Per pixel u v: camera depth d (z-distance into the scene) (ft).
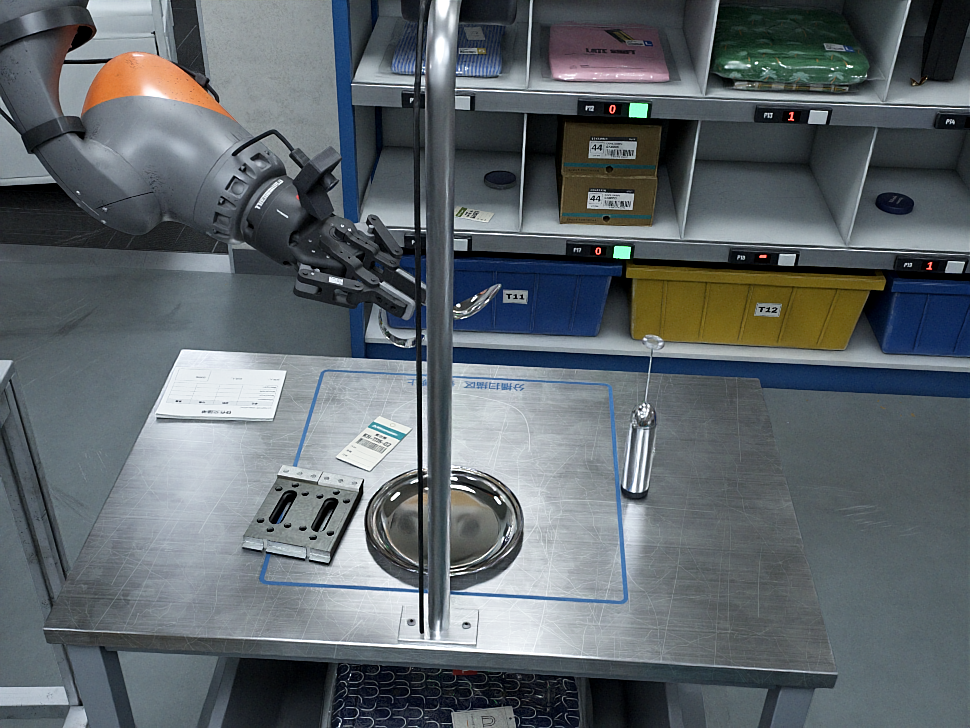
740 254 8.126
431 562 3.454
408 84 7.592
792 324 8.728
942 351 8.808
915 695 6.523
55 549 5.174
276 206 3.262
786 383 8.972
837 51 7.600
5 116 3.350
